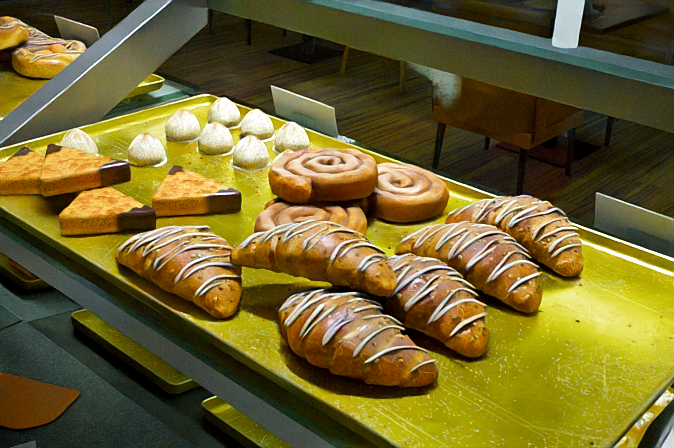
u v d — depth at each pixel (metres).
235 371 0.644
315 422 0.595
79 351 1.144
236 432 0.993
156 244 0.710
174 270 0.689
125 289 0.711
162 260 0.697
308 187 0.809
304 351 0.614
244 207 0.868
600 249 0.816
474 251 0.726
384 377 0.598
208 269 0.689
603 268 0.782
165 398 1.068
